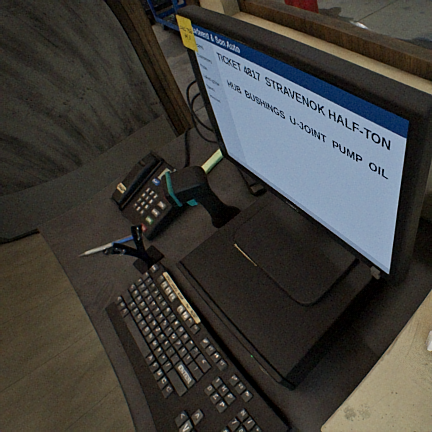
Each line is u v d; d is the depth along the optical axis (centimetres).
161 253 70.9
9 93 138.6
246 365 55.8
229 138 56.1
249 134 49.5
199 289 55.8
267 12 74.3
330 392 52.6
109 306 61.8
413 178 30.3
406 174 30.5
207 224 76.4
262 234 61.0
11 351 131.2
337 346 57.6
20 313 140.2
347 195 39.8
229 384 51.5
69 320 135.3
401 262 40.4
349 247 47.7
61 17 136.4
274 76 36.4
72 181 165.4
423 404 36.0
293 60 32.7
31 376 124.6
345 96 30.2
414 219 35.7
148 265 68.9
